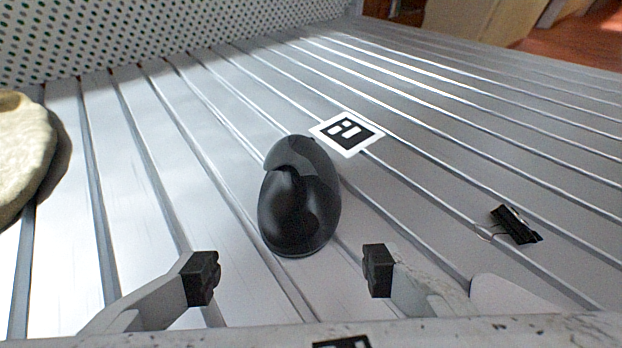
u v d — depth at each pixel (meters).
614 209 0.209
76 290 0.167
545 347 0.051
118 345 0.055
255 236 0.208
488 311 0.151
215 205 0.218
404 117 0.327
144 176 0.246
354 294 0.162
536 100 0.347
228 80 0.413
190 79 0.418
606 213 0.207
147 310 0.080
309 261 0.179
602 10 3.815
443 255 0.181
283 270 0.182
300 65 0.467
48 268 0.178
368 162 0.257
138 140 0.311
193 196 0.226
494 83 0.394
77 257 0.184
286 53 0.507
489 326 0.056
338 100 0.357
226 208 0.215
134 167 0.256
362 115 0.325
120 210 0.216
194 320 0.152
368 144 0.279
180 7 0.473
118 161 0.264
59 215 0.213
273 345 0.053
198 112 0.337
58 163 0.263
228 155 0.269
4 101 0.334
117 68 0.458
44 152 0.250
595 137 0.282
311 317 0.163
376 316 0.152
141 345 0.054
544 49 2.612
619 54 2.460
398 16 1.959
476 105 0.340
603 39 2.807
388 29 0.627
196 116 0.329
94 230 0.201
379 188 0.230
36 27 0.375
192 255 0.101
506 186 0.230
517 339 0.053
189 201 0.222
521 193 0.223
